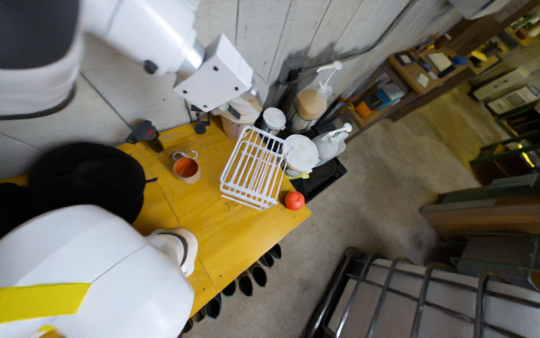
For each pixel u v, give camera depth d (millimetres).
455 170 2726
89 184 419
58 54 115
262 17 505
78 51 129
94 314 197
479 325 730
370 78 1732
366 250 1769
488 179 2900
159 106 562
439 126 3036
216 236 601
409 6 922
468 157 2961
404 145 2567
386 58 1484
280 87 886
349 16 730
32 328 196
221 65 202
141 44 165
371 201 2012
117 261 223
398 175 2305
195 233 584
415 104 2391
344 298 1319
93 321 196
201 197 629
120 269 220
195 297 529
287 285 1428
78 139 512
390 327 967
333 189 1904
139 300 213
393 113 2764
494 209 1647
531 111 3573
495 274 849
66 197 400
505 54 2344
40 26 104
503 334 690
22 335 190
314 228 1674
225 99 256
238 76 215
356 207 1916
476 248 1664
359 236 1800
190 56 198
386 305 1062
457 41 1894
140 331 205
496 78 3528
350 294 1304
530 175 1713
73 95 201
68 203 405
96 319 197
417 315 890
